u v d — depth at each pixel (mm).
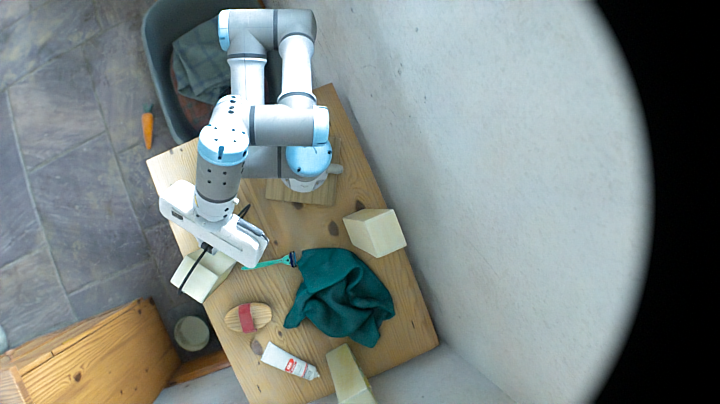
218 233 471
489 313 483
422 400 599
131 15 1429
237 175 378
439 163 473
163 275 1379
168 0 1191
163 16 1240
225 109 415
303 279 752
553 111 235
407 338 746
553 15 194
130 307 1176
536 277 336
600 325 250
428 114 446
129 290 1377
